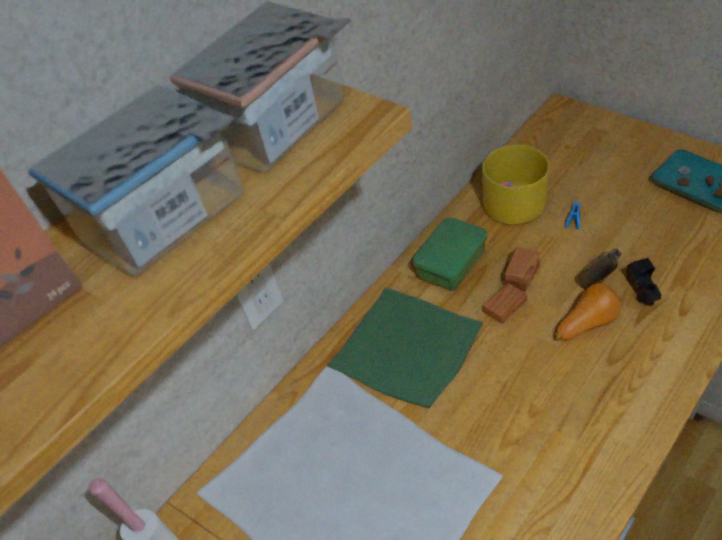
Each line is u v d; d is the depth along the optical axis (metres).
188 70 0.662
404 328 1.190
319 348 1.184
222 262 0.648
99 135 0.616
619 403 1.085
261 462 1.071
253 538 1.004
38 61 0.614
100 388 0.578
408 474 1.043
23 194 0.656
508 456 1.048
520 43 1.310
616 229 1.288
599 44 1.406
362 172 0.736
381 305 1.220
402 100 1.084
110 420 0.879
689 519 1.887
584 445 1.049
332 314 1.196
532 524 0.987
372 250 1.209
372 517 1.009
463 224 1.254
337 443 1.080
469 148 1.331
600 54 1.421
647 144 1.410
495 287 1.231
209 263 0.648
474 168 1.385
